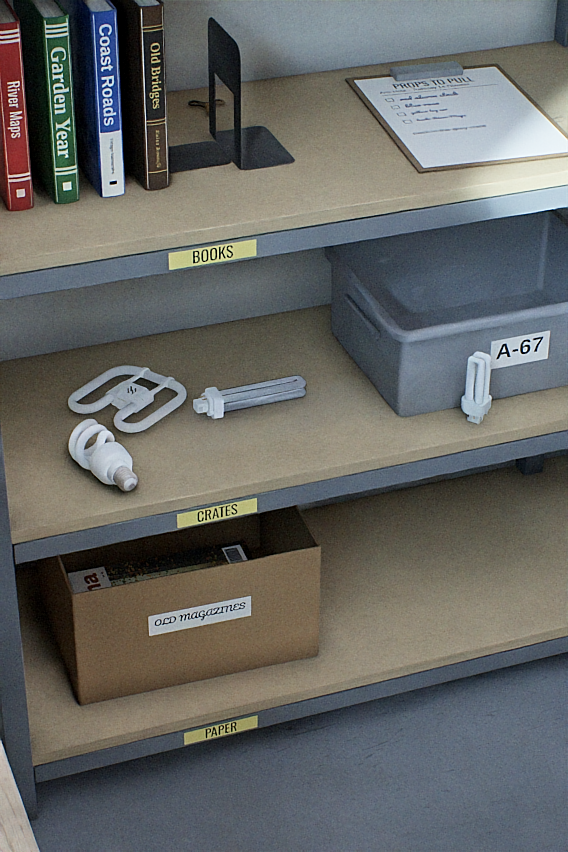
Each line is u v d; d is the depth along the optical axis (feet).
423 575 9.232
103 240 6.908
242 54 8.254
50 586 8.661
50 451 7.926
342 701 8.604
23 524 7.465
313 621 8.563
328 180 7.374
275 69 8.353
